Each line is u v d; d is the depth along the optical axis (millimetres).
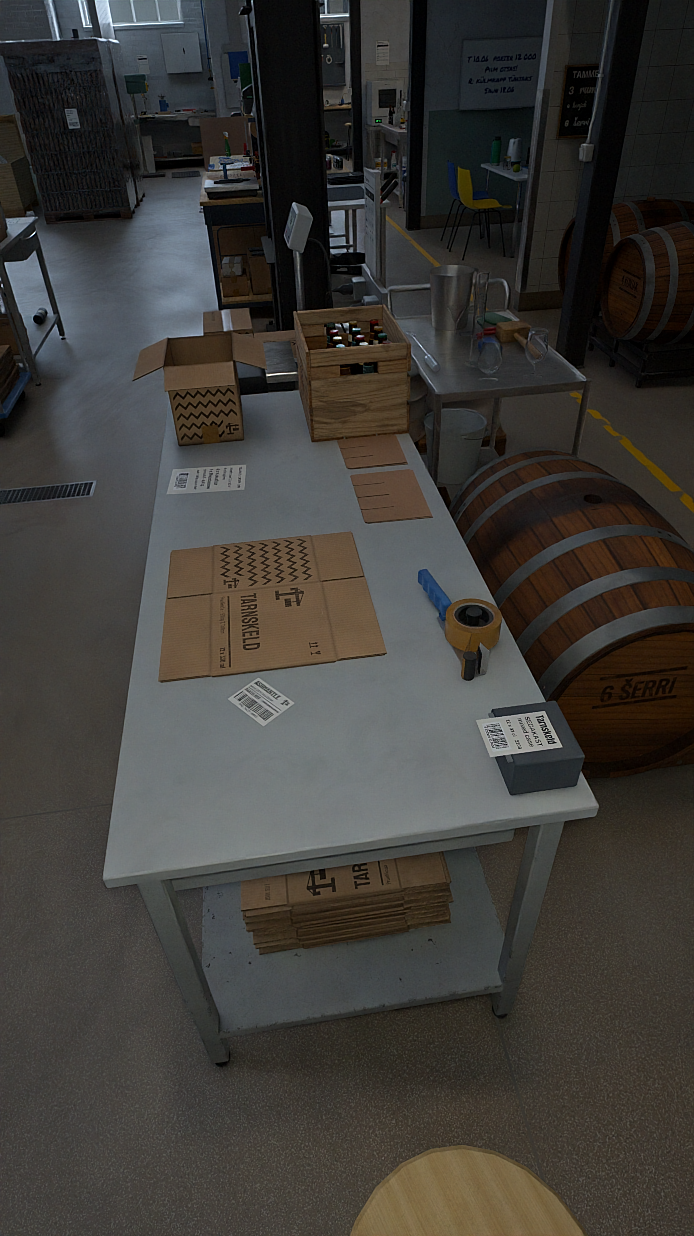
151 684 1312
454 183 7446
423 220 8650
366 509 1777
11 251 4892
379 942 1590
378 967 1547
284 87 3903
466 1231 864
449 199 8546
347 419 2070
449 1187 898
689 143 5282
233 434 2110
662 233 4072
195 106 14379
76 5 13184
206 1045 1480
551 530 1894
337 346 2054
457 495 2396
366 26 10825
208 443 2119
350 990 1511
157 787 1125
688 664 1787
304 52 3821
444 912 1601
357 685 1290
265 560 1608
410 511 1760
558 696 1731
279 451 2062
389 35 10932
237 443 2115
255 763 1156
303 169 4158
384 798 1093
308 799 1097
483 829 1062
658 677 1802
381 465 1963
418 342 2744
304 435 2141
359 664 1334
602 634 1654
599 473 2120
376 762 1149
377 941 1592
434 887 1520
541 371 2486
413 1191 896
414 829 1048
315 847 1032
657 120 5159
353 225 7179
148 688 1304
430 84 7807
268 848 1032
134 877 1011
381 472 1928
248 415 2276
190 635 1409
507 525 2012
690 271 4007
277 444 2099
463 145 8215
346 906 1510
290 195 4231
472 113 8031
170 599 1505
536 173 5261
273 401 2360
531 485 2074
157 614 1477
